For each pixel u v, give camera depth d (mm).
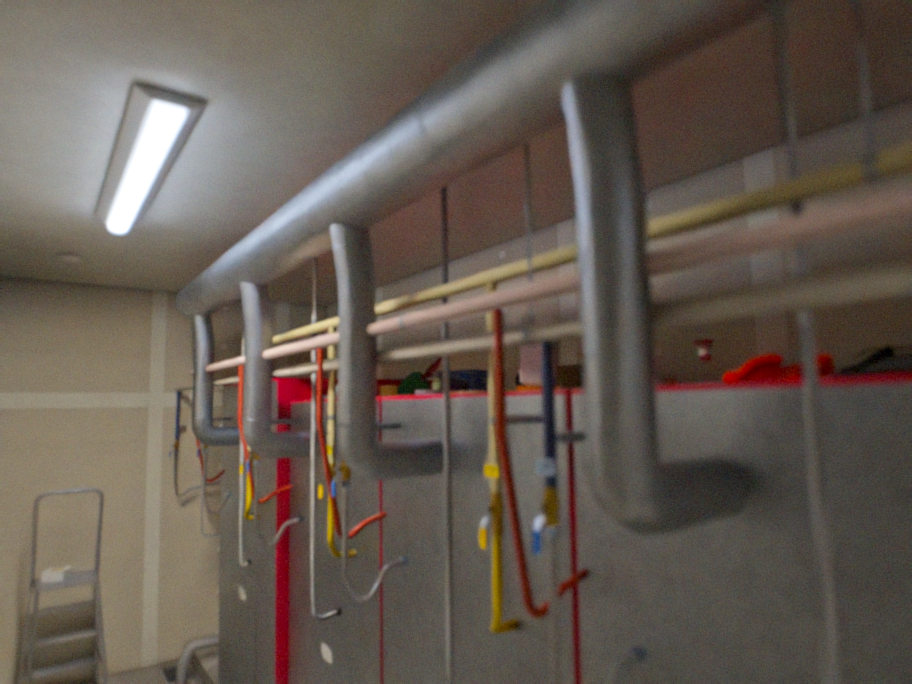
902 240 1625
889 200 622
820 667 886
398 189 1358
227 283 2449
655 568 1134
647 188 2300
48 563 3580
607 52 845
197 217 2555
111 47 1330
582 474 1298
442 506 1729
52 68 1404
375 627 2021
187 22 1251
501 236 2939
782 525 945
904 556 807
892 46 1369
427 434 1813
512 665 1450
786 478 944
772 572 954
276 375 2356
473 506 1609
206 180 2139
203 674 3615
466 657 1601
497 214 2594
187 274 3646
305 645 2514
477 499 1596
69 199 2296
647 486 839
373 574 2050
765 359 1155
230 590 3266
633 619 1169
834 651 772
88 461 3763
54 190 2197
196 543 4109
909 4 1218
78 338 3794
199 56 1376
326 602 2358
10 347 3569
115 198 2199
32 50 1330
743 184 2014
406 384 2775
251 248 2096
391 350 1600
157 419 4034
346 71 1455
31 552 3196
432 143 1179
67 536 3654
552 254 1194
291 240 1836
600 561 1244
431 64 1432
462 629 1622
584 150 901
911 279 646
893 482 823
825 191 785
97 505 3770
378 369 4099
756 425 989
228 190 2244
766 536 965
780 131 1815
